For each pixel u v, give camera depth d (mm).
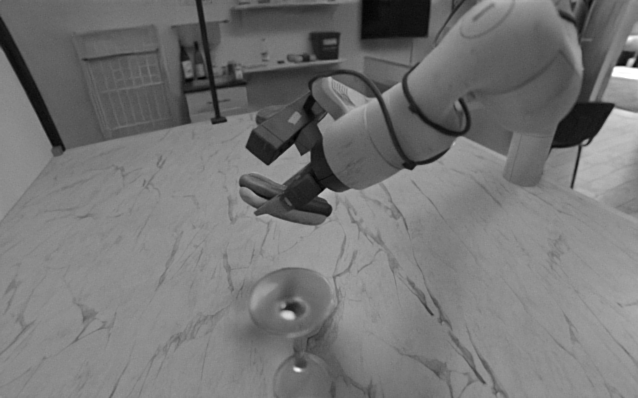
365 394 343
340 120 294
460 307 443
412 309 446
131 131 2259
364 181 294
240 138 1055
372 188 745
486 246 554
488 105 216
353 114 282
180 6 2003
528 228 591
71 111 2022
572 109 1828
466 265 516
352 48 2662
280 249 571
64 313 445
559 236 565
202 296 478
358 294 476
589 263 498
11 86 843
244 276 515
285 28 2362
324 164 306
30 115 911
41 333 414
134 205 713
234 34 2237
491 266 510
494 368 358
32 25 1726
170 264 541
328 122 1163
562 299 438
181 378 362
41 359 380
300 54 2438
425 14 2642
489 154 895
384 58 2830
